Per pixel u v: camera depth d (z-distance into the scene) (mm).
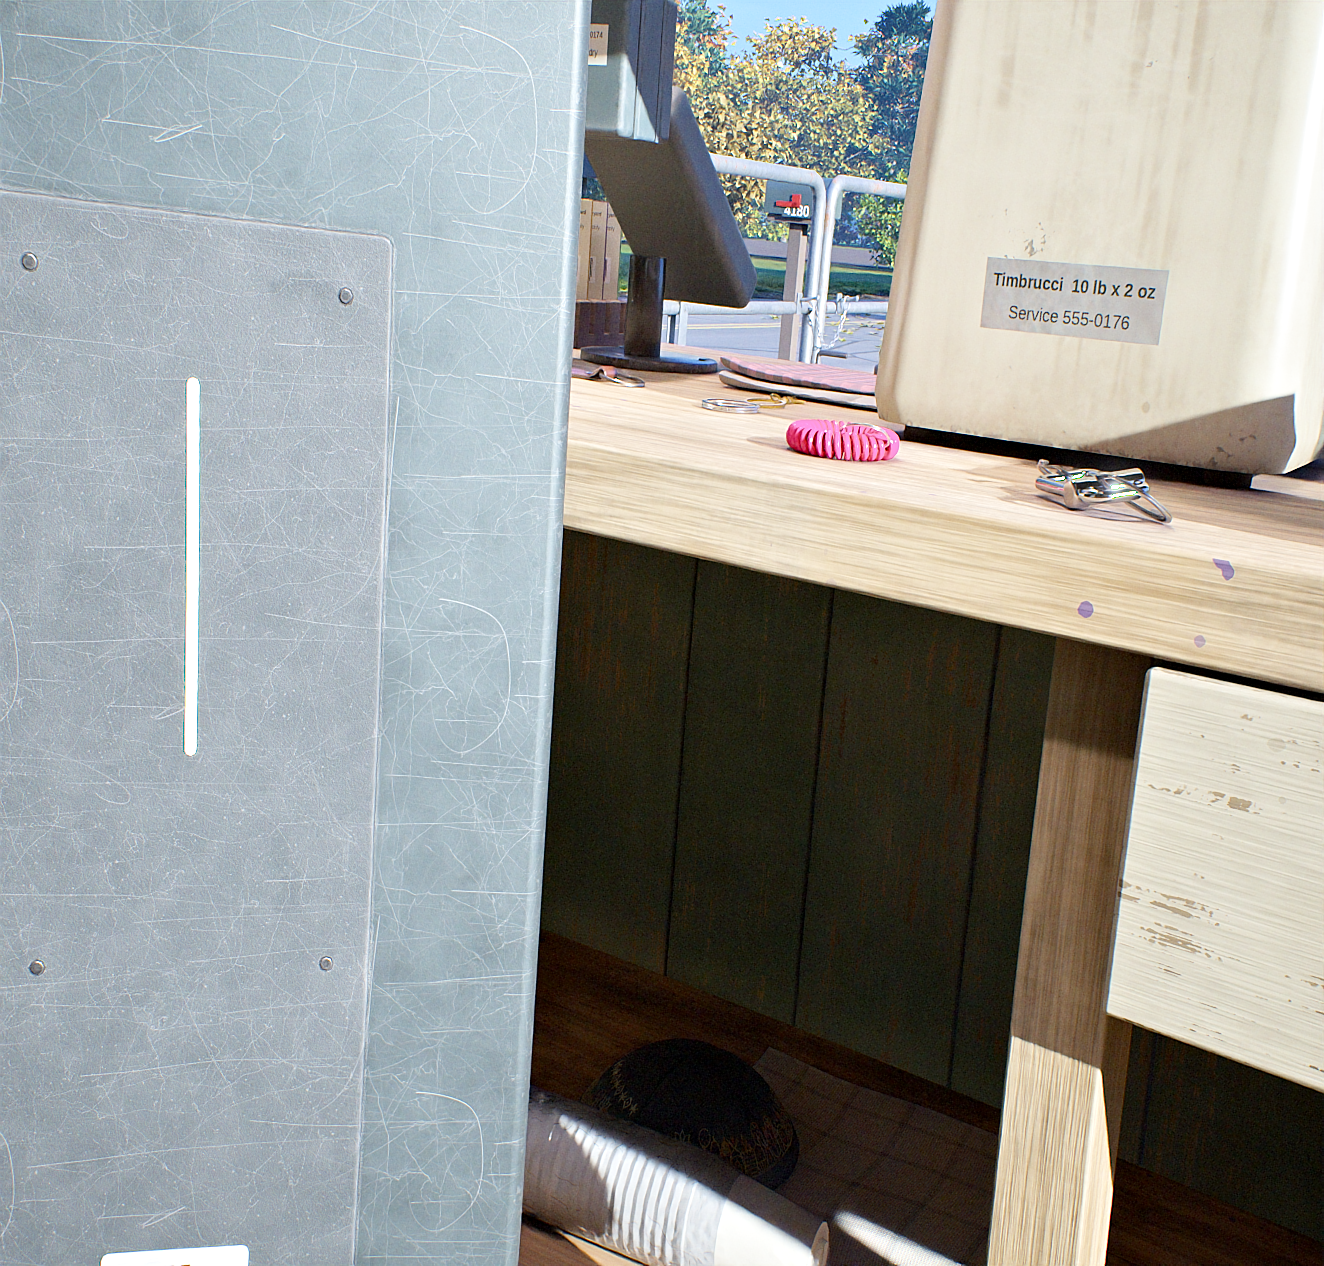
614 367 1019
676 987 1369
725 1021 1320
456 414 497
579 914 1482
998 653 1227
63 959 510
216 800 508
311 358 484
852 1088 1236
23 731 493
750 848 1370
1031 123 799
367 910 524
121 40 460
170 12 461
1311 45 735
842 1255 1038
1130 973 639
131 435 480
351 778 514
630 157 1103
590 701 1442
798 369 1106
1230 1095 1180
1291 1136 1161
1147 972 635
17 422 474
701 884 1403
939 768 1265
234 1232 539
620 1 997
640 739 1418
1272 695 598
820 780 1324
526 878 534
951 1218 1090
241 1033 525
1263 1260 1093
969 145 816
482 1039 543
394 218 482
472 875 530
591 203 1224
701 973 1416
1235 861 612
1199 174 760
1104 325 788
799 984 1362
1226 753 608
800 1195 1096
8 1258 527
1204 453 771
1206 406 767
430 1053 541
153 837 507
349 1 468
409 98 476
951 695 1251
